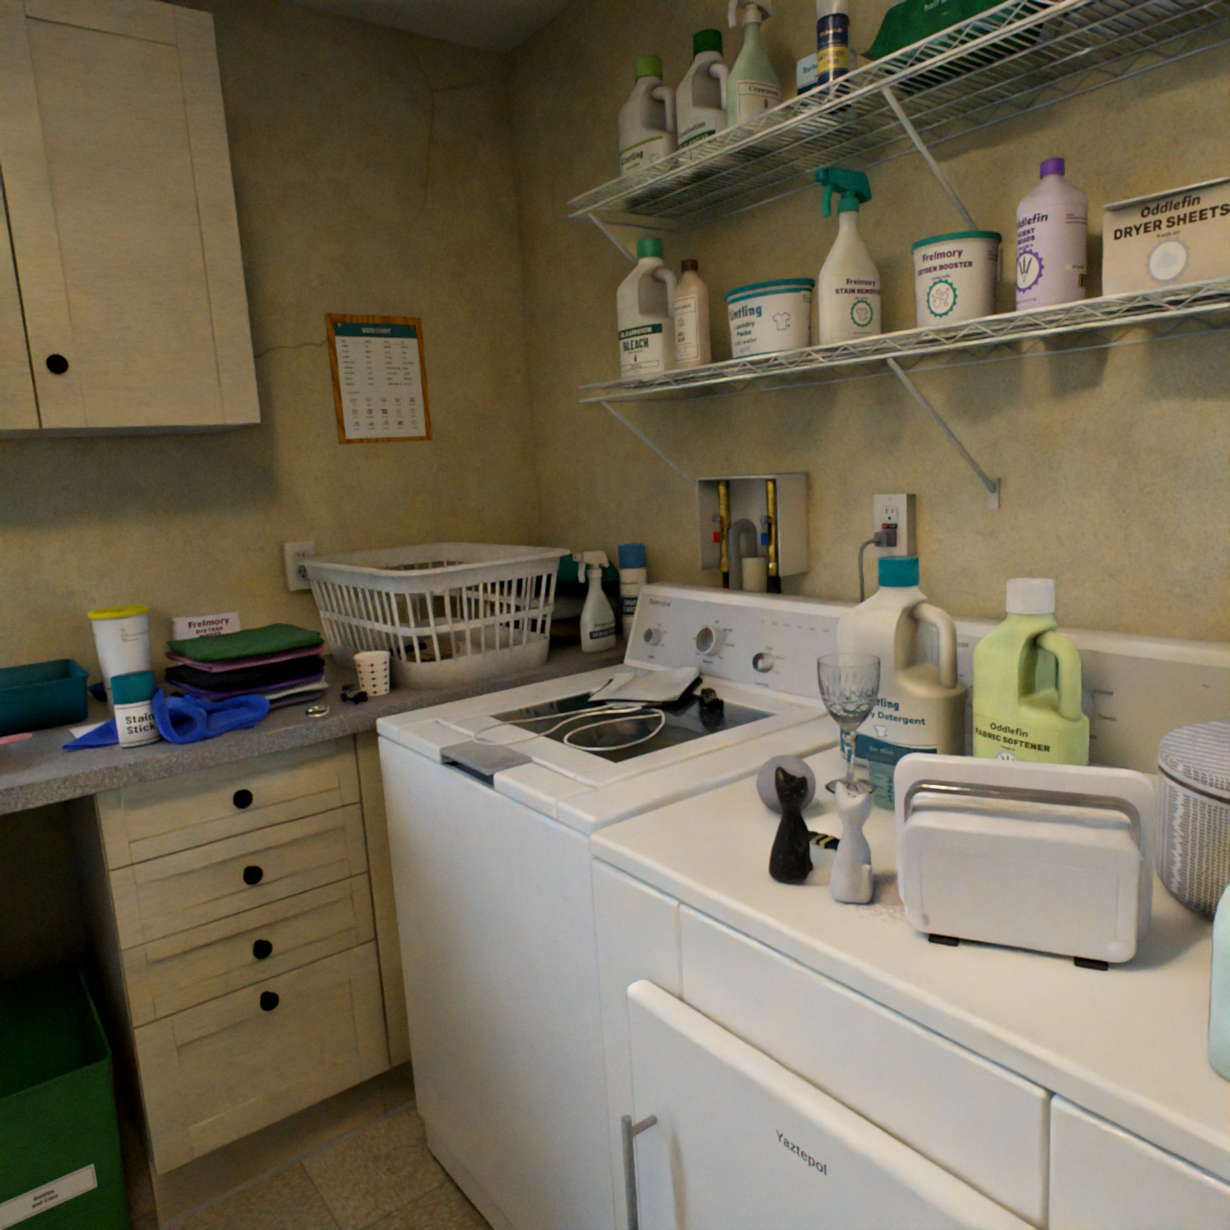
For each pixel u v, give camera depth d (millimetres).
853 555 1802
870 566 1774
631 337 1884
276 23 2128
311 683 1847
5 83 1579
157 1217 1724
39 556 1949
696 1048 943
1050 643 1092
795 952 862
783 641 1685
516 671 2002
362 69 2255
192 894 1646
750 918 906
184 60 1738
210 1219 1740
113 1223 1622
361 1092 1944
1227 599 1297
